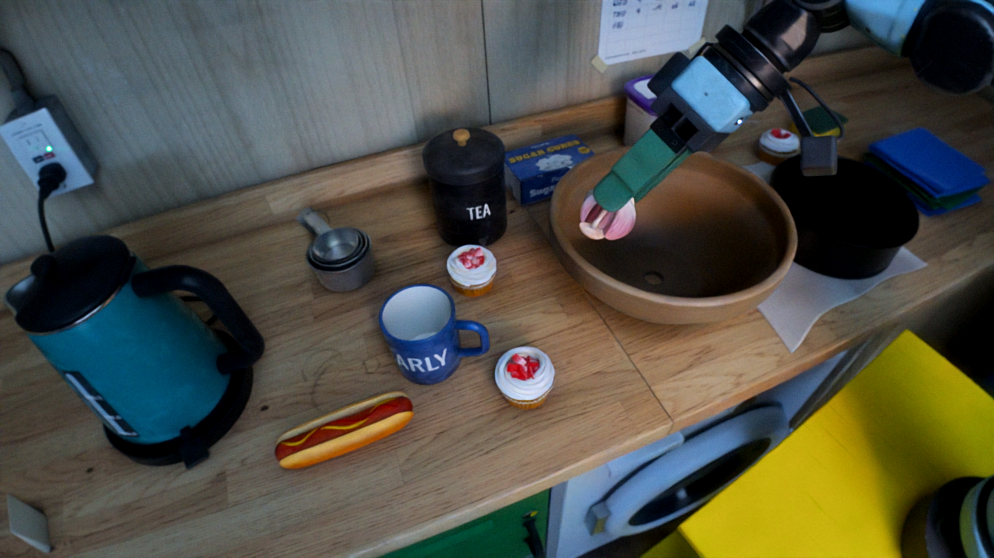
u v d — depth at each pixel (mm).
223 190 729
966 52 253
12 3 447
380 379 585
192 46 579
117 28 528
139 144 631
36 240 652
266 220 772
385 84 716
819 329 608
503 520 631
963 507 405
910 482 503
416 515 479
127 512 478
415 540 486
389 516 478
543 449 520
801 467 526
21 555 433
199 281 438
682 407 546
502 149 654
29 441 530
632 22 794
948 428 541
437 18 678
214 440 528
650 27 813
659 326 622
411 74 720
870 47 1027
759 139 898
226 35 588
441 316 592
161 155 655
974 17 240
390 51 685
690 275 666
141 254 722
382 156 776
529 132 849
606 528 920
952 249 694
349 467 513
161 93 601
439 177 636
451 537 599
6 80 501
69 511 475
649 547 1245
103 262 418
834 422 559
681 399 553
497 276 689
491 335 622
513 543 735
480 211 675
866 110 969
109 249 431
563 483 615
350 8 625
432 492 494
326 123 722
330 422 516
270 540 463
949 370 594
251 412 559
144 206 693
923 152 778
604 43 803
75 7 491
